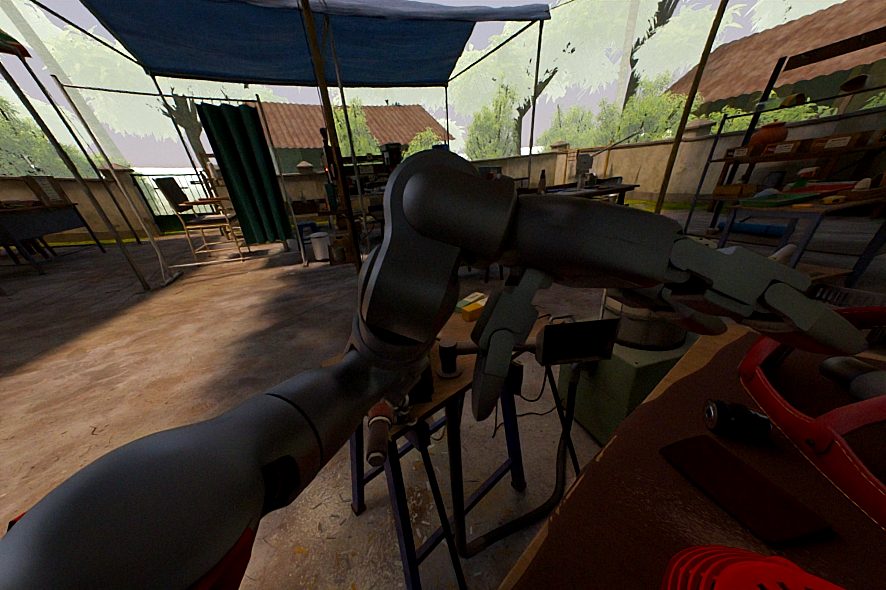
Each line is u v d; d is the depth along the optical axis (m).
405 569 0.983
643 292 0.217
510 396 1.146
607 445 0.459
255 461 0.165
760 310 0.166
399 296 0.163
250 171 4.003
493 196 0.161
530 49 16.791
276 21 4.951
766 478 0.403
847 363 0.530
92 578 0.117
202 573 0.128
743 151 3.227
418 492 1.343
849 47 2.913
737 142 5.595
